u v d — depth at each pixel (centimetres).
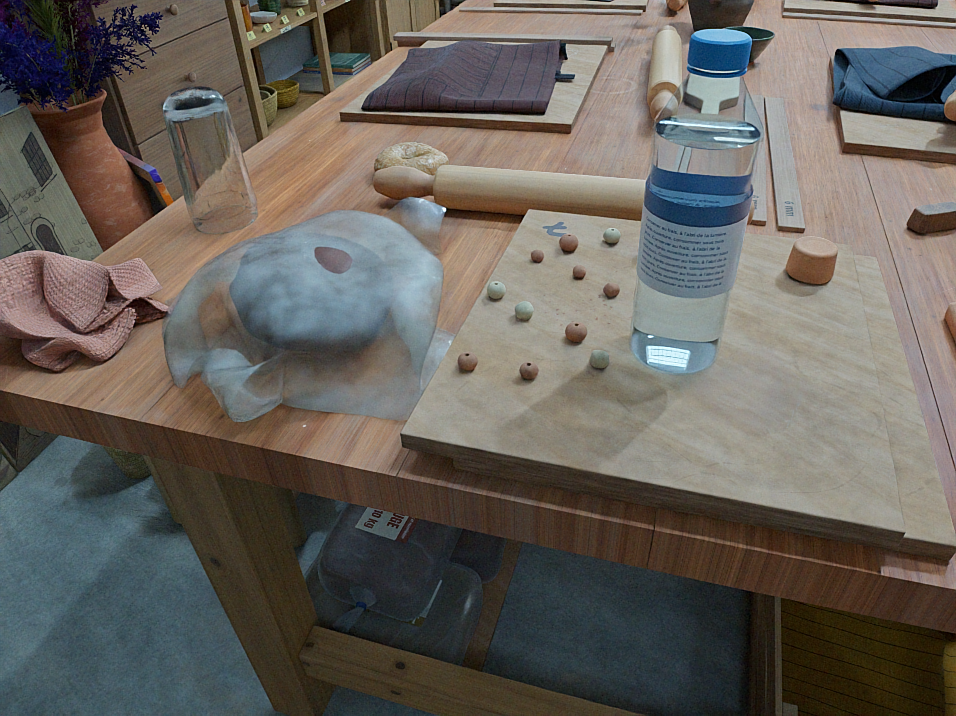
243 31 240.1
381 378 54.0
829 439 43.1
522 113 95.5
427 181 75.0
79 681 114.1
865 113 91.4
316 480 49.0
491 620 119.4
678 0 141.0
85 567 132.3
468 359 49.1
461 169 73.4
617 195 69.0
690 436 43.8
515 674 112.9
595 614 120.8
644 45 126.0
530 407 46.5
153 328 60.6
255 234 73.6
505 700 90.6
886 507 38.7
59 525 140.6
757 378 47.9
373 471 46.4
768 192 76.7
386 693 95.7
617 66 116.1
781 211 71.8
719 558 41.5
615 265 60.3
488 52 111.6
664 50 105.9
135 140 202.2
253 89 251.0
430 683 92.9
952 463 44.7
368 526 111.5
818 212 72.6
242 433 49.7
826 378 47.6
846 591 40.1
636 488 41.6
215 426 50.4
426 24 393.4
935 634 104.9
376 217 75.5
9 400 55.2
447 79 100.1
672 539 41.7
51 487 149.0
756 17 140.6
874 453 42.0
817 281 56.3
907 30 130.2
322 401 52.1
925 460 43.2
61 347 55.9
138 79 199.0
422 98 96.9
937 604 38.6
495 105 95.1
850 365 48.6
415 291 63.5
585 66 112.0
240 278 54.6
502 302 56.5
